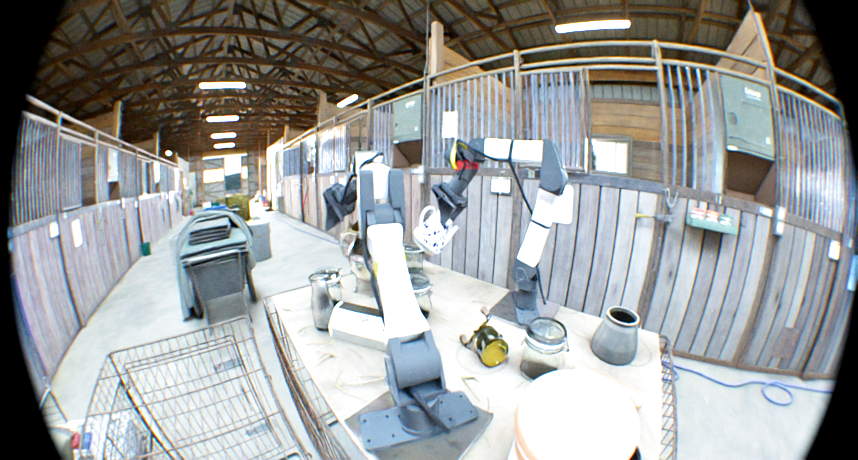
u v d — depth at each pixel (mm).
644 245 1364
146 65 1692
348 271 3163
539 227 633
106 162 1278
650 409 278
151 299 1583
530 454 170
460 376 468
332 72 5030
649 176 3530
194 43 3569
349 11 2790
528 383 432
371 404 377
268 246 3416
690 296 1132
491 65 5470
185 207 7828
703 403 673
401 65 5124
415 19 4440
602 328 482
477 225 2477
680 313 1186
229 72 6693
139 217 2692
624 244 1480
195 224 1552
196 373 1020
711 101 814
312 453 826
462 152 757
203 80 3456
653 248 1310
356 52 4218
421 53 4644
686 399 786
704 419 570
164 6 1566
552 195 589
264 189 12819
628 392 297
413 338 366
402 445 300
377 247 421
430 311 729
